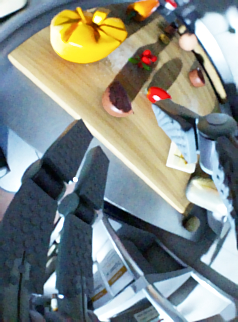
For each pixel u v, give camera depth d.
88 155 0.086
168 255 0.555
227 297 0.152
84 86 0.132
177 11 0.177
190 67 0.213
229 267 0.271
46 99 0.132
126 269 0.339
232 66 0.256
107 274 0.373
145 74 0.165
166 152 0.210
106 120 0.153
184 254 0.495
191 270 0.361
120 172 0.203
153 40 0.158
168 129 0.062
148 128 0.184
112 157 0.192
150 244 0.671
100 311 0.171
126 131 0.169
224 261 0.312
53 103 0.138
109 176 0.195
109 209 0.895
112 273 0.363
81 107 0.136
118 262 0.384
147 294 0.165
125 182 0.210
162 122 0.067
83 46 0.081
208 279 0.304
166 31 0.161
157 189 0.217
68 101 0.127
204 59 0.237
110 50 0.100
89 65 0.127
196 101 0.234
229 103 0.409
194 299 0.265
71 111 0.133
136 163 0.185
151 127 0.186
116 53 0.138
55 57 0.104
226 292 0.186
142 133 0.181
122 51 0.140
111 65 0.140
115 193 0.205
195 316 0.178
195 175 0.270
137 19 0.123
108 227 0.418
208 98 0.261
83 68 0.125
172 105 0.054
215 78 0.272
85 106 0.138
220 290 0.206
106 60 0.135
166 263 0.526
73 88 0.126
